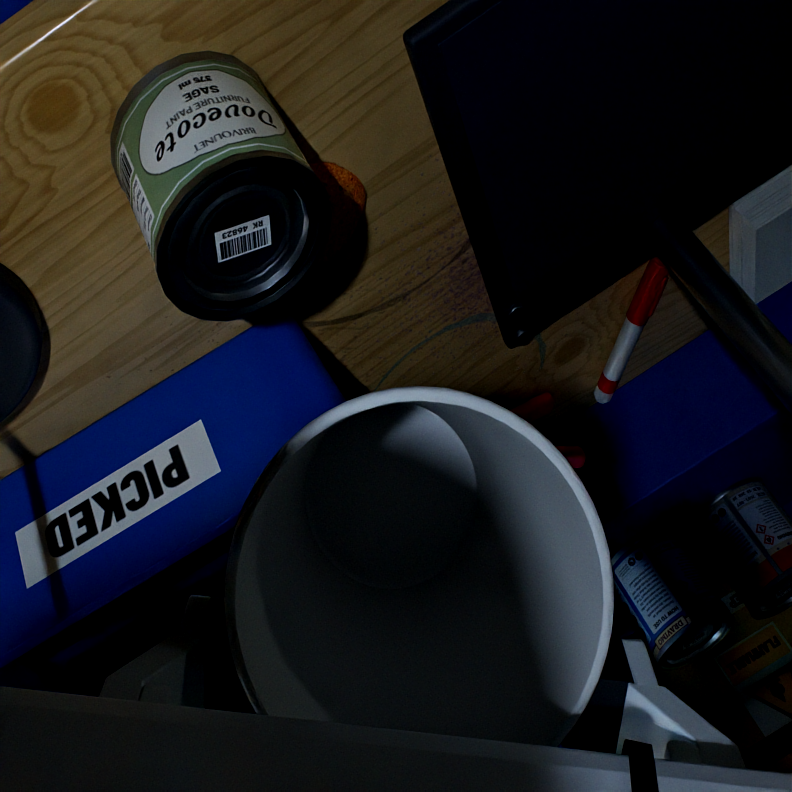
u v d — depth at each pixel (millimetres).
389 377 751
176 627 802
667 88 642
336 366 719
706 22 617
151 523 598
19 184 525
